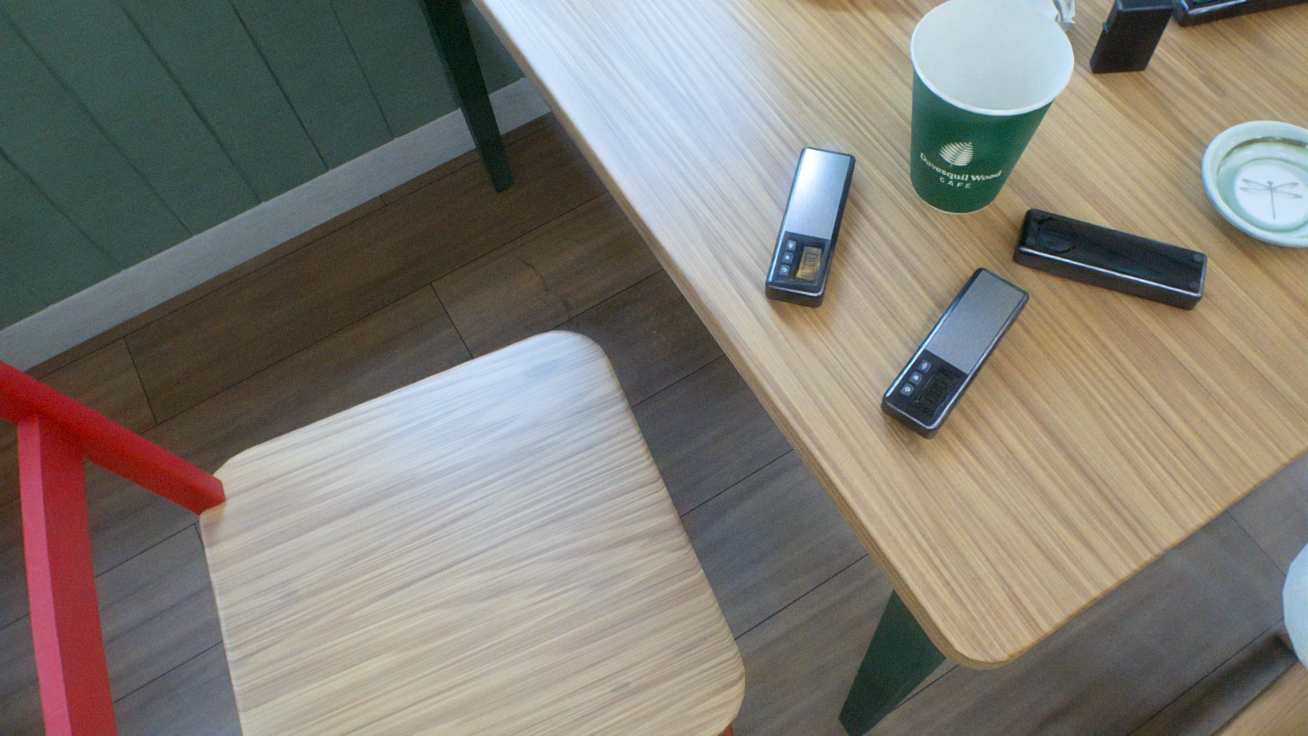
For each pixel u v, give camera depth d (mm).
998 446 546
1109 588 509
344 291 1507
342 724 775
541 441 881
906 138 647
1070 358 569
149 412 1424
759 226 619
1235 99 653
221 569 837
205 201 1411
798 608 1261
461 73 1341
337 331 1475
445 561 833
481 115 1424
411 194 1587
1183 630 1230
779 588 1274
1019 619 502
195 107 1289
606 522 844
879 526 527
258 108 1340
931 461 543
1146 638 1228
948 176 582
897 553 520
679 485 1344
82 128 1221
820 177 613
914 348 576
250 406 1422
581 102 671
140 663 1257
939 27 561
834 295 594
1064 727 1184
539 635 802
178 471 805
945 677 1216
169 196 1370
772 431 1375
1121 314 581
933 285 595
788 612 1260
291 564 837
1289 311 578
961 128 536
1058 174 629
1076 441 546
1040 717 1190
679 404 1399
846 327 584
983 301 568
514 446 880
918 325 583
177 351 1469
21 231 1285
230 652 805
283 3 1241
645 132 657
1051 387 561
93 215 1326
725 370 1421
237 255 1521
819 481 562
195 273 1502
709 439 1373
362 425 895
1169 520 523
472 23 1428
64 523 653
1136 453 541
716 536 1309
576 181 1587
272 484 871
